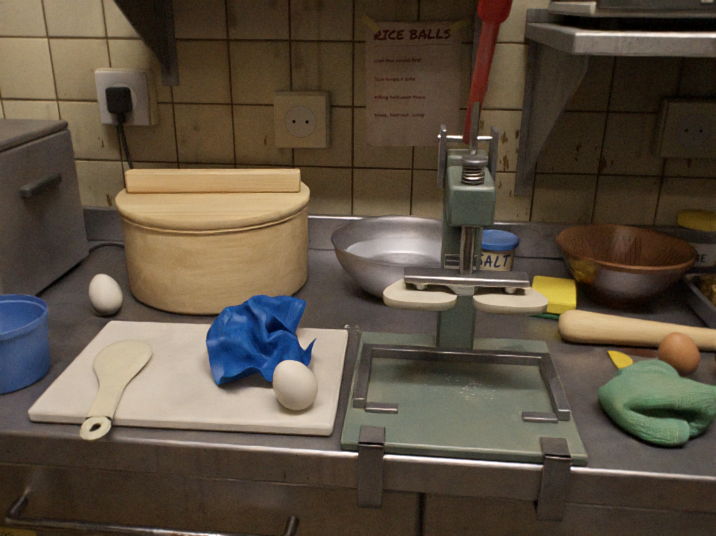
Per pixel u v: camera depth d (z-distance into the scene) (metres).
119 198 0.947
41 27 1.090
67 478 0.721
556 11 0.894
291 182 0.971
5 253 0.874
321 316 0.916
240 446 0.649
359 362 0.752
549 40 0.816
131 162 1.104
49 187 0.944
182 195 0.963
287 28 1.054
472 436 0.644
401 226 1.089
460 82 1.057
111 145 1.152
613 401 0.673
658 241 1.000
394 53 1.046
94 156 1.163
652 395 0.655
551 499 0.624
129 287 1.005
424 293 0.674
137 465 0.667
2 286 0.872
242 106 1.106
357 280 0.956
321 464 0.644
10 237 0.884
